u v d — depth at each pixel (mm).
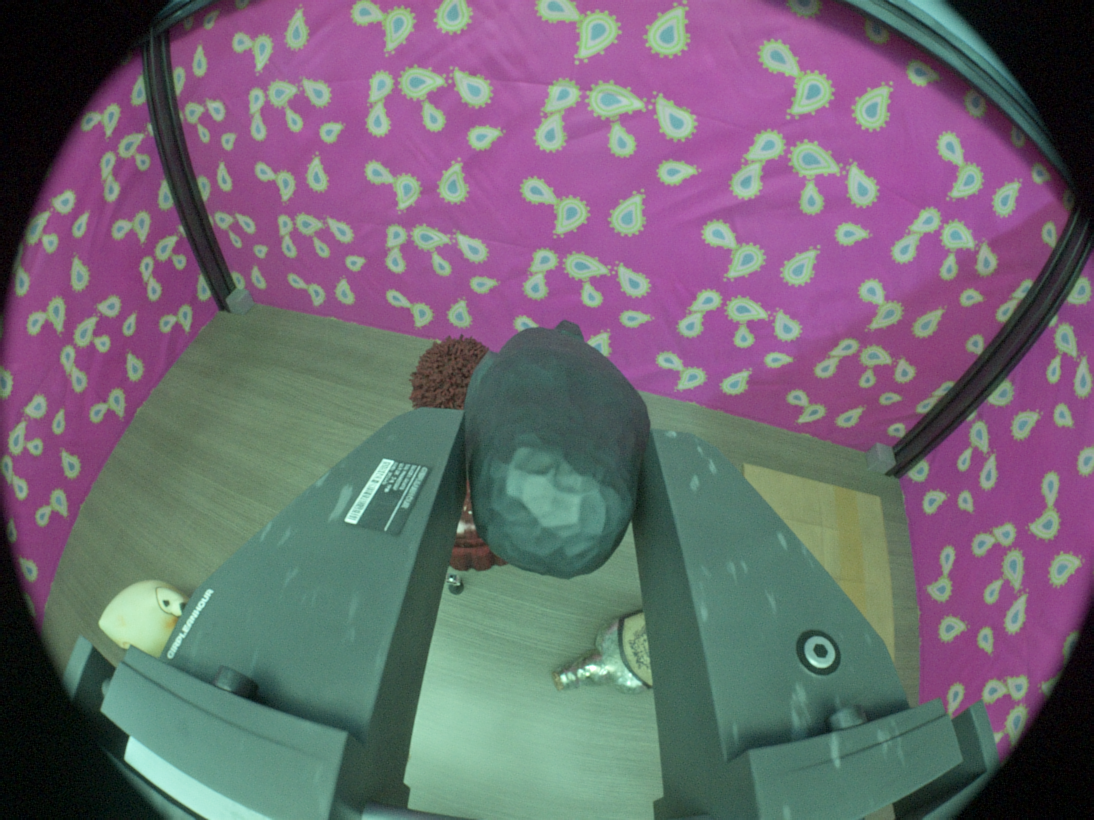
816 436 648
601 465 81
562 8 286
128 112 300
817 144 328
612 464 83
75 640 281
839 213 375
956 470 476
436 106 387
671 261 485
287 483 508
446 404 334
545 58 331
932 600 449
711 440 626
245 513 473
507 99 372
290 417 570
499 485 78
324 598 53
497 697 395
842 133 309
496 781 338
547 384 102
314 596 53
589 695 405
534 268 539
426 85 368
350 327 690
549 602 465
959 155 263
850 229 383
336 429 568
